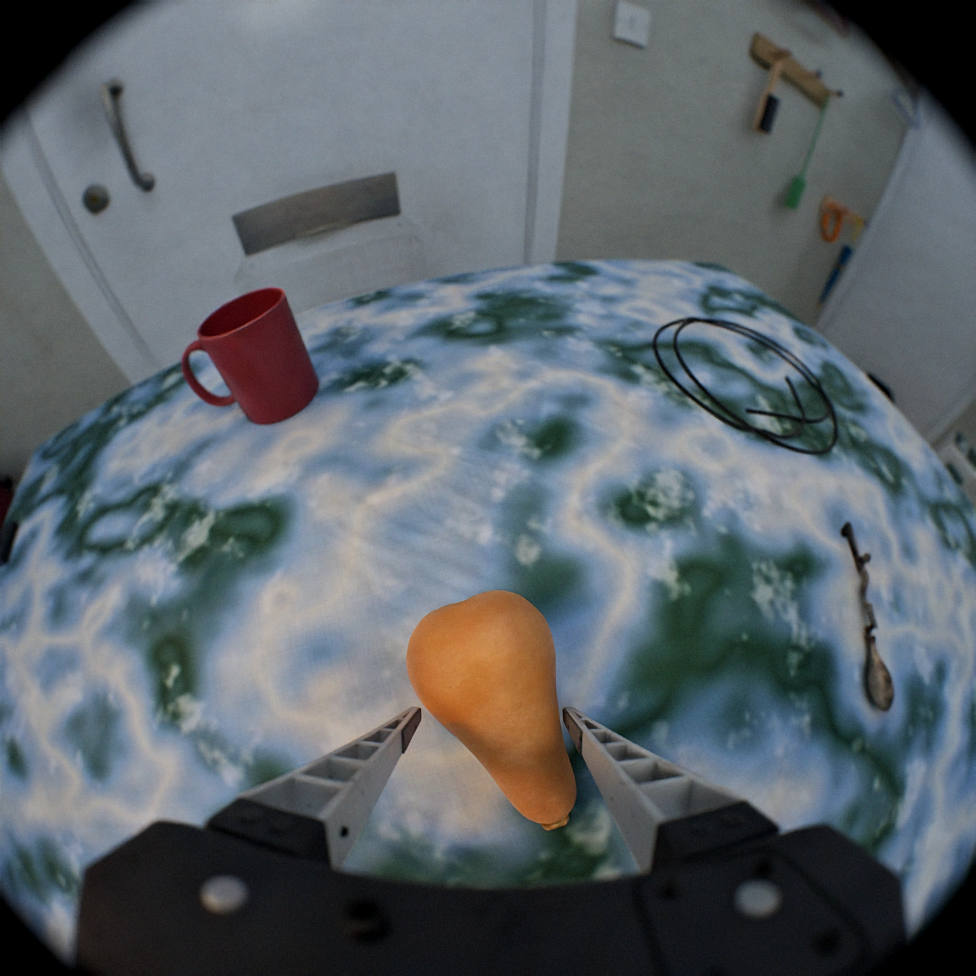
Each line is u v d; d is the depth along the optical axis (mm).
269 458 266
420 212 559
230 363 226
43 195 181
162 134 246
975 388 624
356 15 215
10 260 211
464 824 139
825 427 290
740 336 378
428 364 324
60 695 148
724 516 231
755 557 213
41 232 220
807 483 248
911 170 453
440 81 353
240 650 185
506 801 146
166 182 311
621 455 261
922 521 222
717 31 261
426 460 260
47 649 166
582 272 456
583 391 301
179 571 212
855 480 250
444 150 468
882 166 525
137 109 189
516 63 346
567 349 337
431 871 125
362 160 437
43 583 197
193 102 232
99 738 139
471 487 247
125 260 367
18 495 260
